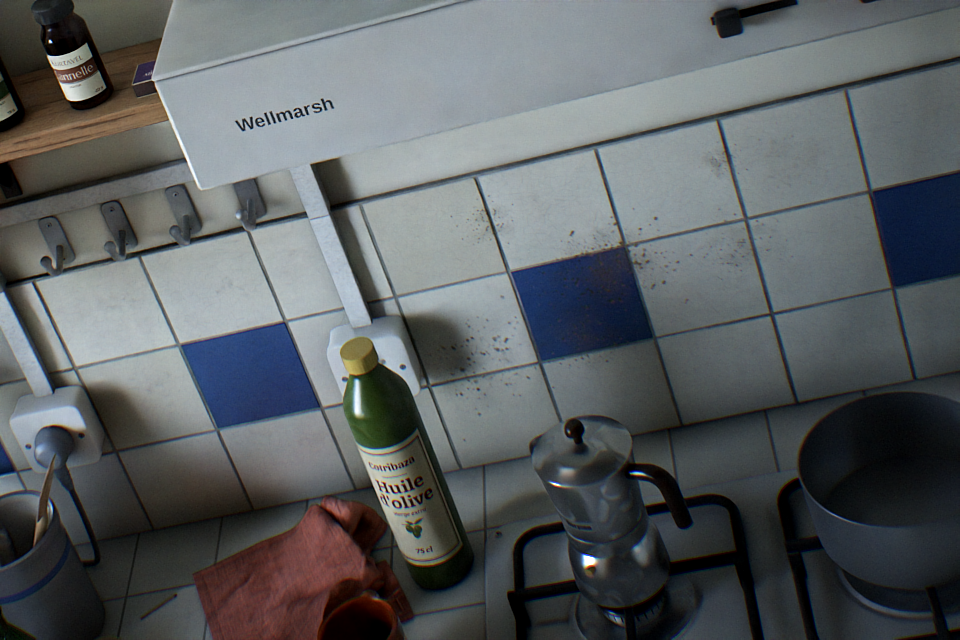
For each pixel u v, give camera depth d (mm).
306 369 1952
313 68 1256
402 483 1793
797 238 1814
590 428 1668
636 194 1809
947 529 1558
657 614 1721
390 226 1855
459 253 1862
